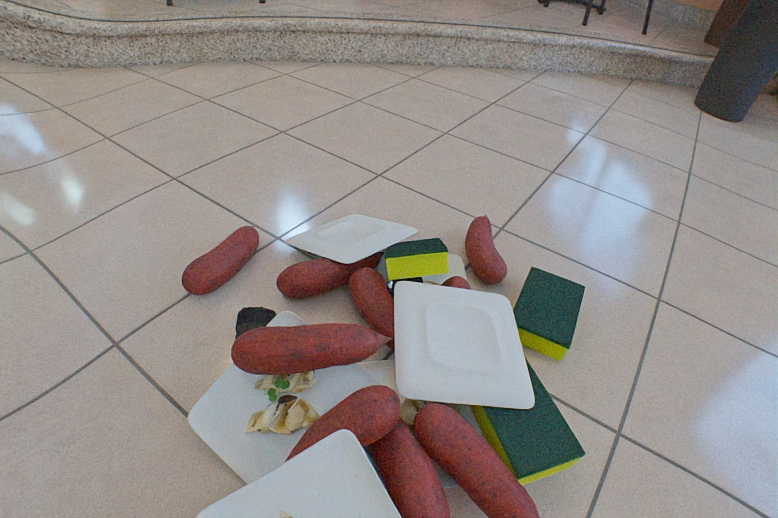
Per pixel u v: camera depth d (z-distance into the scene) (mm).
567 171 1062
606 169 1093
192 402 518
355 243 676
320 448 415
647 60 1727
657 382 604
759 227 969
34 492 423
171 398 519
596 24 1940
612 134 1274
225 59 1444
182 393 525
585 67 1708
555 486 482
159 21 1339
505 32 1550
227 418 484
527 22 1734
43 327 569
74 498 419
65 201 791
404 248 636
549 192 977
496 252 713
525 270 763
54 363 529
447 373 498
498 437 476
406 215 857
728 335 687
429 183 959
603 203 963
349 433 420
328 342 464
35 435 461
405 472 422
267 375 489
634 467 504
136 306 619
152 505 420
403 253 592
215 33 1380
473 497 432
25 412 480
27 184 823
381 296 598
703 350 657
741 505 478
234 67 1408
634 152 1193
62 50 1307
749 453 527
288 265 715
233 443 471
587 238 855
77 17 1297
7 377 510
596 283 755
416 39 1524
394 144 1086
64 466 439
